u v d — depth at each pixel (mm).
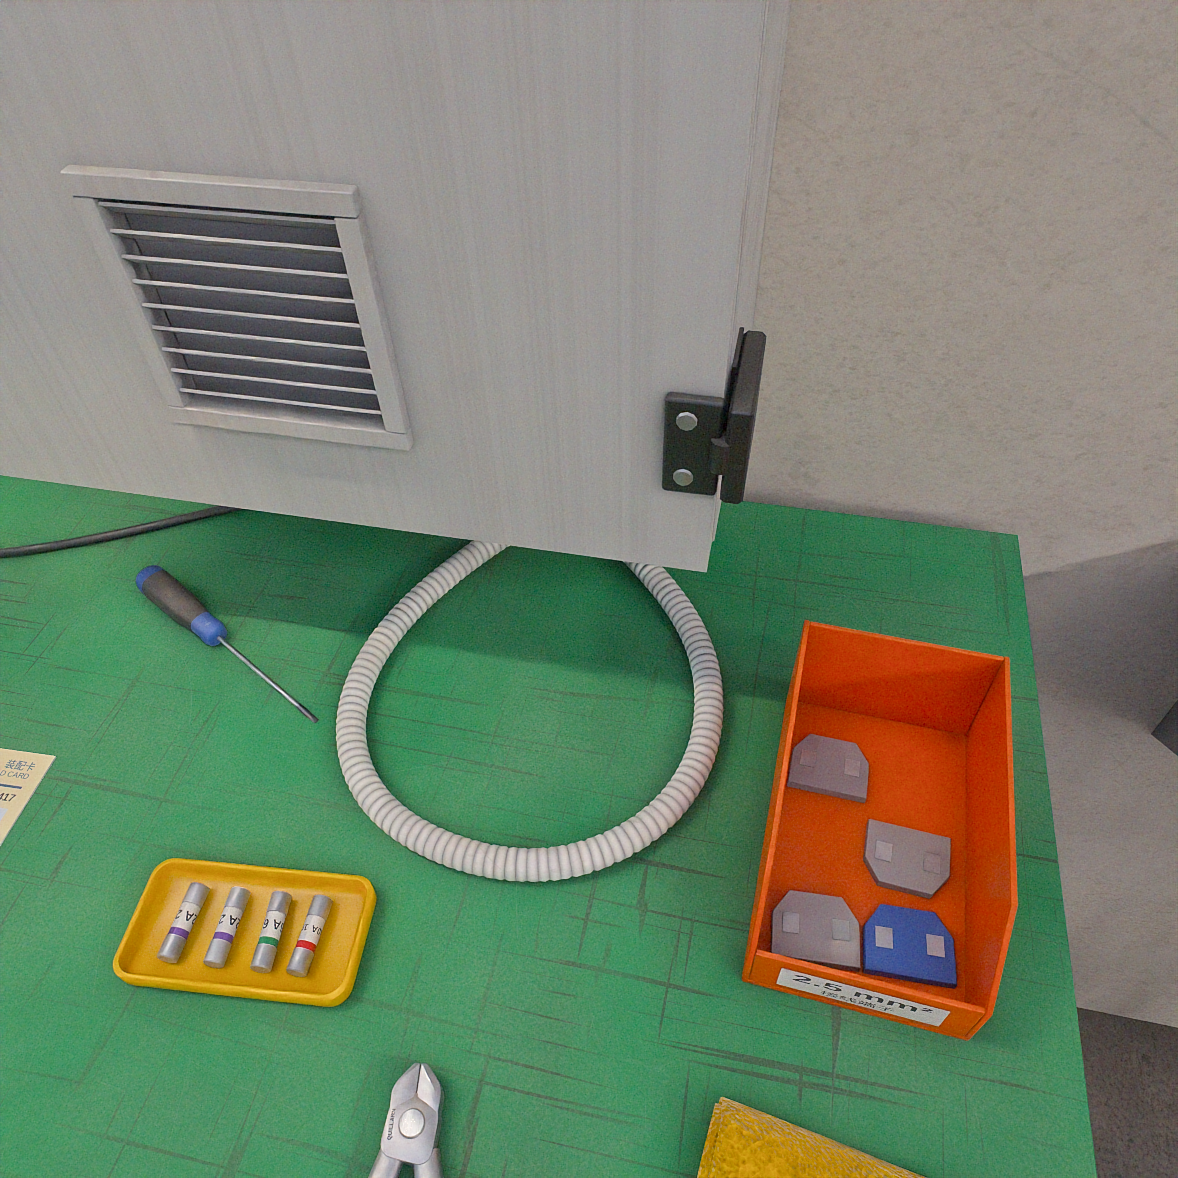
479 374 386
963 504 656
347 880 471
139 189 349
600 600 609
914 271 539
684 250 326
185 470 473
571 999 441
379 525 472
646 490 414
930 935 446
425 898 477
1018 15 437
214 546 655
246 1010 443
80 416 460
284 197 338
